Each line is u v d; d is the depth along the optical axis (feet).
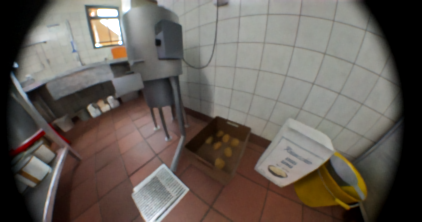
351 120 0.550
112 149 1.849
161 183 1.349
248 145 2.141
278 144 1.029
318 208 0.657
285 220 0.728
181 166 1.688
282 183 1.133
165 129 2.126
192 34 1.664
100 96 4.228
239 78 1.648
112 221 0.648
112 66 4.187
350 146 0.612
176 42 1.086
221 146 2.126
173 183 1.426
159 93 1.645
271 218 0.814
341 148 0.752
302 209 0.767
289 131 0.875
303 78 0.925
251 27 1.001
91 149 1.702
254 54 1.237
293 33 0.701
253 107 1.763
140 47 0.993
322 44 0.519
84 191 0.813
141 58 1.100
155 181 1.368
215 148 1.941
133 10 0.624
